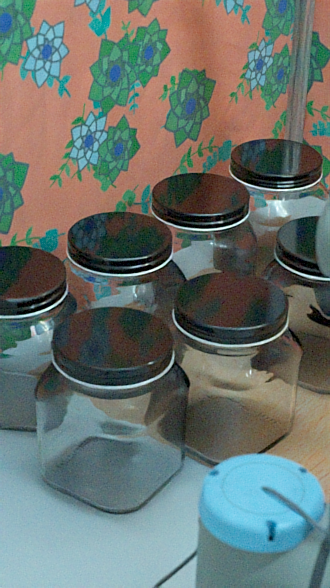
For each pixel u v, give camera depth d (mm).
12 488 1243
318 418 1358
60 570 1145
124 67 1447
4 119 1317
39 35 1315
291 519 876
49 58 1340
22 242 1409
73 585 1129
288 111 1771
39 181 1396
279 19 1677
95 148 1456
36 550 1167
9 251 1322
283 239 1363
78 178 1450
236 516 877
